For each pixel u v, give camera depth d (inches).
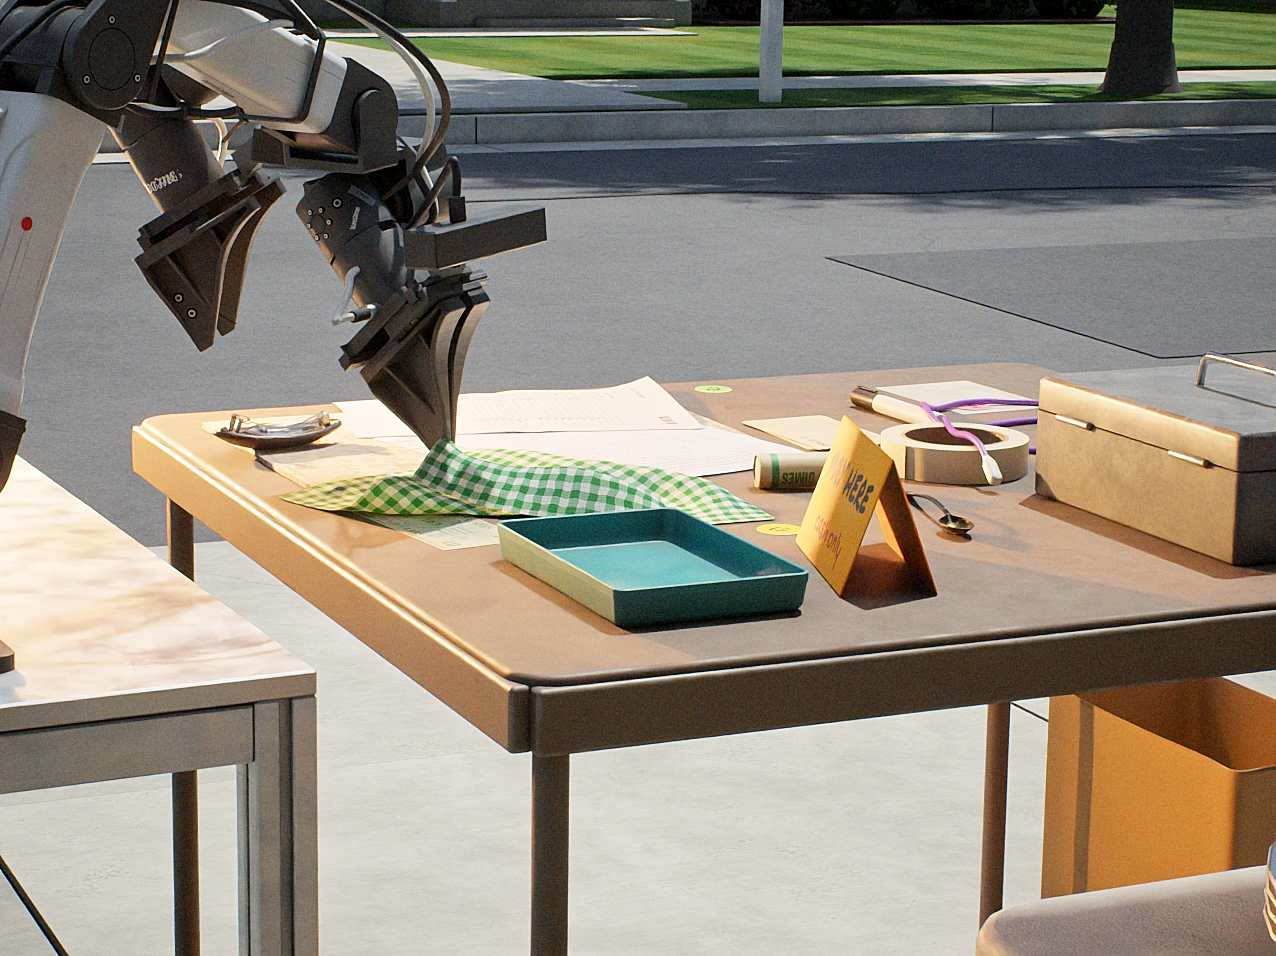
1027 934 44.79
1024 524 78.40
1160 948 44.28
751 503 80.53
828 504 73.70
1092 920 45.44
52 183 71.22
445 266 76.39
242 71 75.82
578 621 67.35
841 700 65.57
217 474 83.73
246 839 69.78
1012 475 84.13
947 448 83.58
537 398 95.02
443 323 78.48
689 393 97.85
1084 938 44.66
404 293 78.31
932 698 66.59
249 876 69.98
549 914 64.50
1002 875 107.78
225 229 83.83
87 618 73.21
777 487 82.38
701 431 89.95
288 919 69.92
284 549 77.35
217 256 84.07
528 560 71.35
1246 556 73.80
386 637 70.00
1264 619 70.19
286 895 69.78
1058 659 67.86
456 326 79.63
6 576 77.47
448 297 78.70
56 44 70.61
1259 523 73.78
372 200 80.17
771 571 70.08
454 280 79.38
